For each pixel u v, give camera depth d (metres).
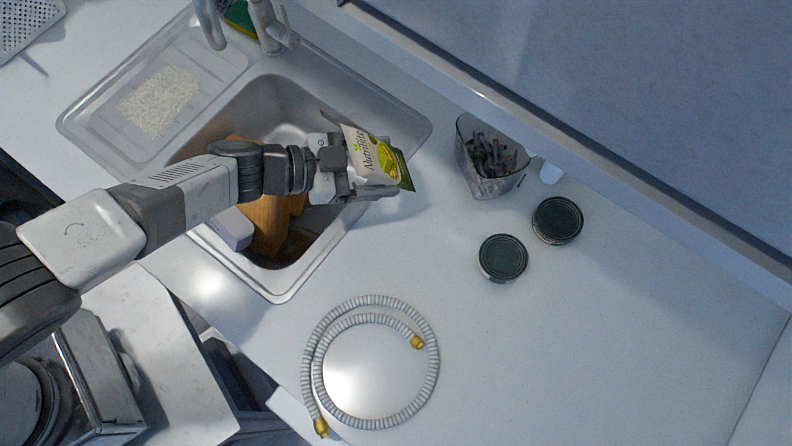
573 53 0.281
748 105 0.239
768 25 0.206
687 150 0.283
